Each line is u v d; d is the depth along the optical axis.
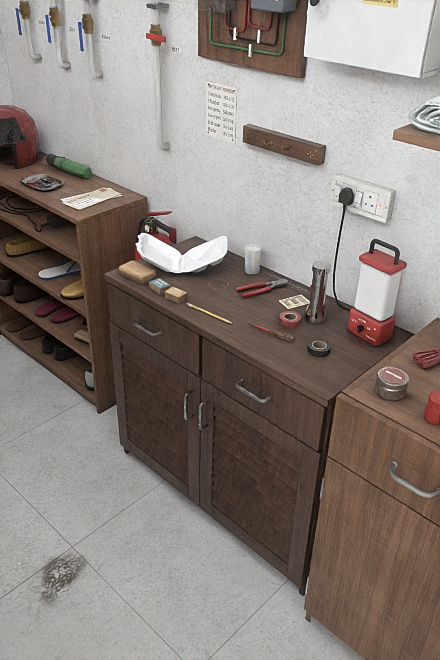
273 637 1.917
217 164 2.115
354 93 1.662
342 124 1.722
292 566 1.971
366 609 1.697
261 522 2.006
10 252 2.835
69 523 2.251
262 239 2.103
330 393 1.589
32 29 2.553
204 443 2.055
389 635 1.671
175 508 2.314
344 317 1.886
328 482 1.603
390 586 1.591
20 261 2.818
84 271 2.348
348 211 1.818
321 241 1.930
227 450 1.975
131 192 2.460
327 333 1.813
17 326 3.155
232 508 2.096
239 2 1.779
